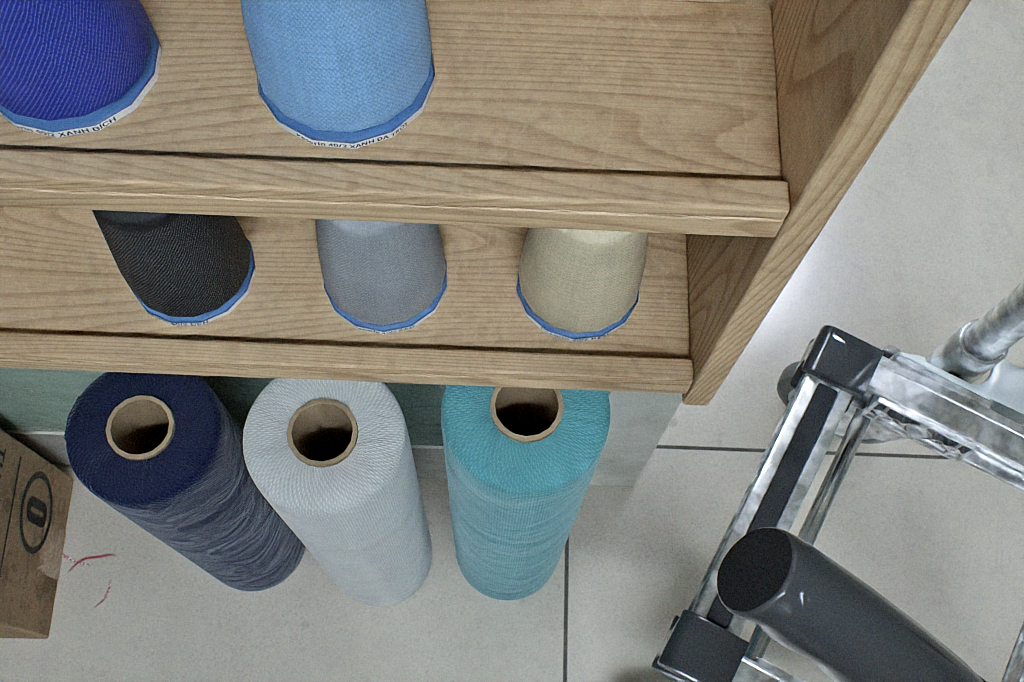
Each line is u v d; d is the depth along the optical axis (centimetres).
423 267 51.2
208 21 40.2
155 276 50.4
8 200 38.3
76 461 73.2
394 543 84.7
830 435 90.0
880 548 114.5
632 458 105.5
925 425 90.4
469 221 38.7
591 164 38.5
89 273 56.0
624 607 111.6
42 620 107.0
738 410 119.4
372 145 38.6
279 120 38.4
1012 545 115.0
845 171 34.5
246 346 54.0
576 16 40.7
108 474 72.8
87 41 35.1
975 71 135.9
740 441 118.2
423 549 99.3
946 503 116.4
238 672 108.3
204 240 49.7
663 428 95.8
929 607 112.5
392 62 35.5
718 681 82.0
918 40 28.2
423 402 92.0
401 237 47.7
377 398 71.1
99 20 35.1
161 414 77.5
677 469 116.9
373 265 48.9
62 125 38.0
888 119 31.7
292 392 71.0
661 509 115.3
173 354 53.7
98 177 36.9
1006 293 125.3
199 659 108.6
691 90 39.7
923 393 91.2
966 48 137.1
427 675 108.7
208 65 39.5
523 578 97.4
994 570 114.0
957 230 128.0
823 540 114.6
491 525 76.6
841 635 32.2
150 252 48.5
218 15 40.3
